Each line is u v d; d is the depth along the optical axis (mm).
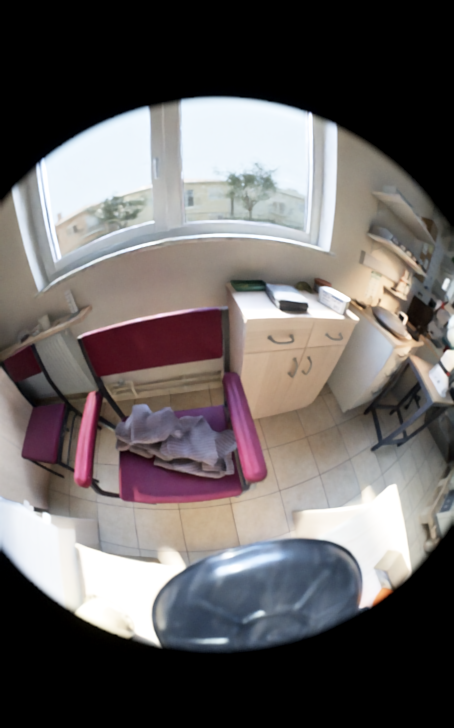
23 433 606
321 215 546
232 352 897
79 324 747
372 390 953
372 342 787
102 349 476
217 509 793
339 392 1205
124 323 456
